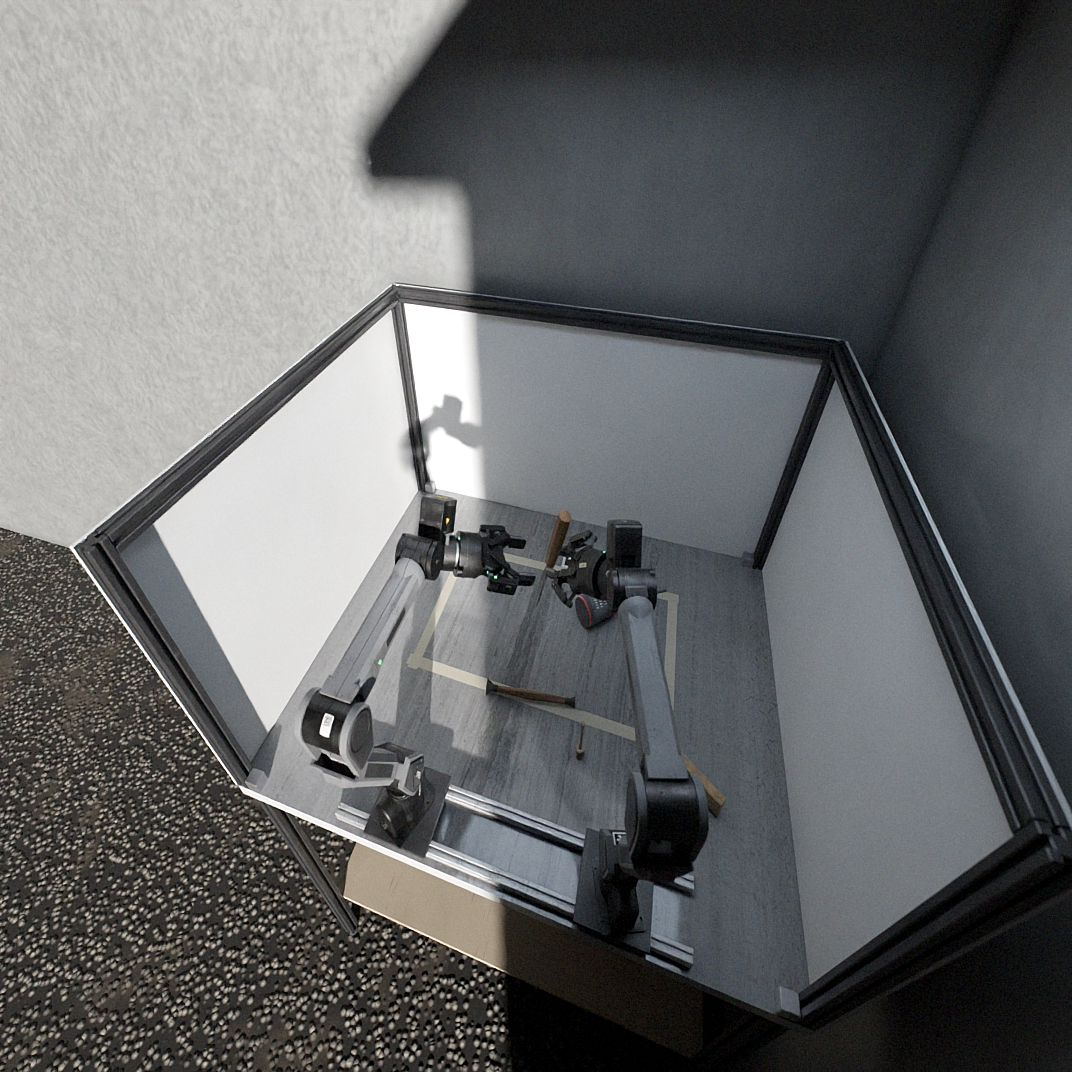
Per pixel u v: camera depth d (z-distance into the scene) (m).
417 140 1.143
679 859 0.593
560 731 1.091
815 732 0.916
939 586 0.591
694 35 0.910
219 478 0.858
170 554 0.787
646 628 0.688
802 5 0.850
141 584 0.746
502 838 0.947
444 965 1.561
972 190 0.846
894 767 0.664
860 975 0.622
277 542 1.027
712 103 0.954
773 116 0.938
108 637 2.419
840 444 1.001
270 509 0.992
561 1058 1.418
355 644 0.689
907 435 0.938
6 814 1.871
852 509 0.904
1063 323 0.621
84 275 1.672
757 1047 0.925
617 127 1.018
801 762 0.957
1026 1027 0.537
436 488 1.728
